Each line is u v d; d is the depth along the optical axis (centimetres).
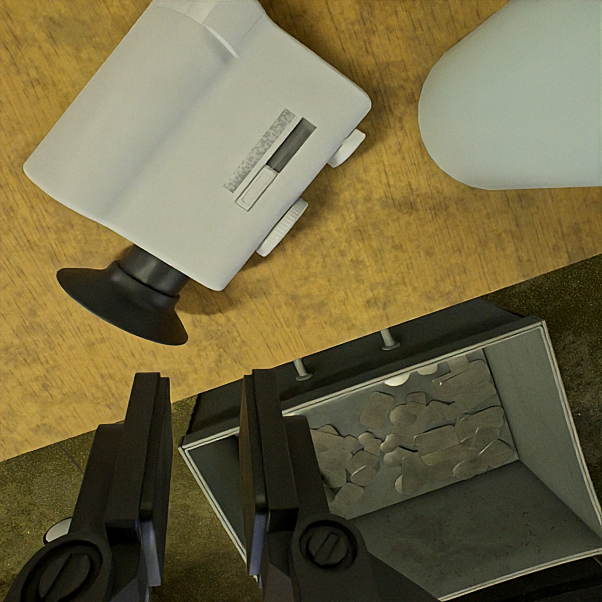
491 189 30.1
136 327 23.8
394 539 83.5
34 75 27.6
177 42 21.5
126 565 7.3
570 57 15.1
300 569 7.0
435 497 90.3
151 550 8.0
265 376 10.5
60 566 6.8
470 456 90.4
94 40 27.5
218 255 24.6
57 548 7.0
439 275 32.8
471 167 26.3
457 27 29.1
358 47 28.8
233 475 75.3
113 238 30.3
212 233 24.4
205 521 134.3
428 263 32.5
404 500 92.3
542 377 66.5
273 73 23.5
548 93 16.6
